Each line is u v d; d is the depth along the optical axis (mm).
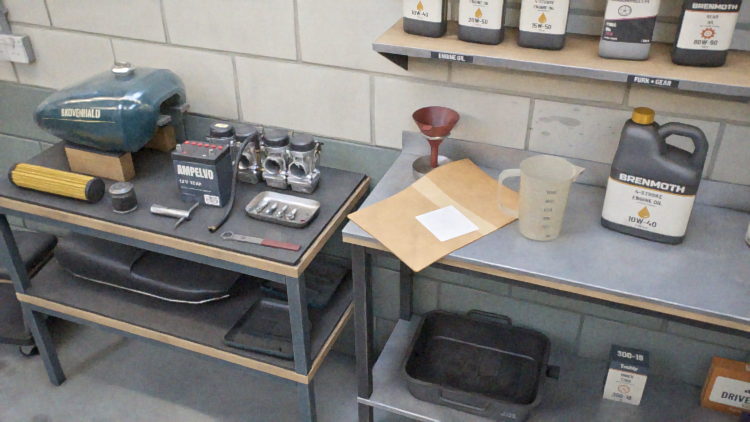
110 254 2195
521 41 1561
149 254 2230
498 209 1728
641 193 1563
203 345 2018
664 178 1522
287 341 2001
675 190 1524
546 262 1549
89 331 2687
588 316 2072
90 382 2465
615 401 1981
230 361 2001
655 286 1474
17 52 2316
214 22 2016
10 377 2491
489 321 2129
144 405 2372
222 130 1968
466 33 1590
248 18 1967
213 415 2332
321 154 2122
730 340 1934
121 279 2188
